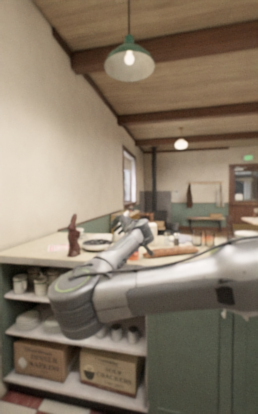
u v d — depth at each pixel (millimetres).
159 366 1046
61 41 1937
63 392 1193
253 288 308
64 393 1192
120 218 829
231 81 2741
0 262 1247
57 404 1243
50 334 1247
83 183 2452
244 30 1784
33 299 1227
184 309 353
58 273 1394
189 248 1169
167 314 1025
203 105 3484
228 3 1610
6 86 1327
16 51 1411
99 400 1145
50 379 1257
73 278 399
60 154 1956
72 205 2186
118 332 1180
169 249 1142
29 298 1233
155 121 3777
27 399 1275
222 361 971
